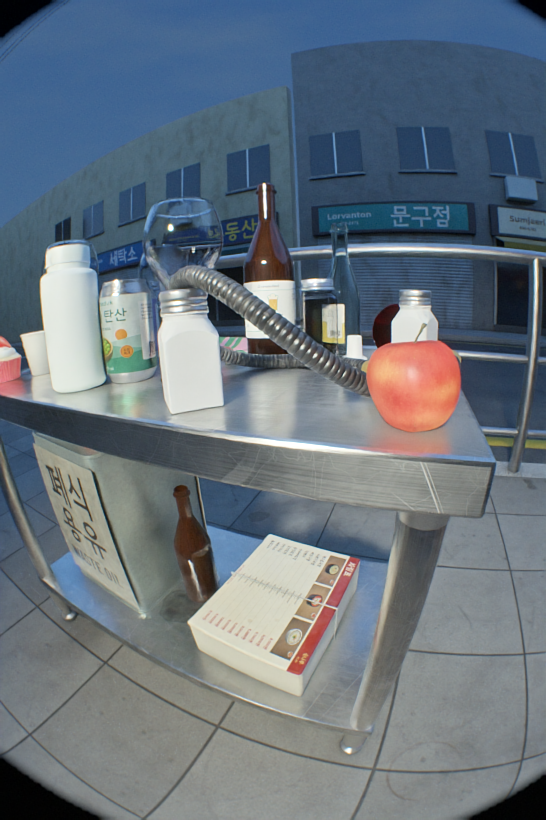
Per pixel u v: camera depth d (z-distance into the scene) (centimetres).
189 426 23.0
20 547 84.7
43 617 60.2
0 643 46.7
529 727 27.8
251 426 22.6
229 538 77.5
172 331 24.2
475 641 54.9
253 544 75.3
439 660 52.6
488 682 43.4
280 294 42.9
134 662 54.1
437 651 55.1
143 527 53.4
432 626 62.2
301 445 19.8
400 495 18.2
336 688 38.7
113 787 21.5
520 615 57.8
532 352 111.0
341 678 40.5
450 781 23.1
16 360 45.7
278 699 37.3
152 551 55.4
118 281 34.0
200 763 32.7
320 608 46.5
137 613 52.8
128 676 50.1
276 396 29.5
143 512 53.4
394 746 35.0
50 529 97.2
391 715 42.1
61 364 32.7
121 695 44.9
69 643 54.8
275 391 31.2
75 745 28.8
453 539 91.7
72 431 28.9
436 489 17.3
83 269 32.1
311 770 32.2
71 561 64.4
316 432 21.1
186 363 25.0
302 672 35.4
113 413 26.2
